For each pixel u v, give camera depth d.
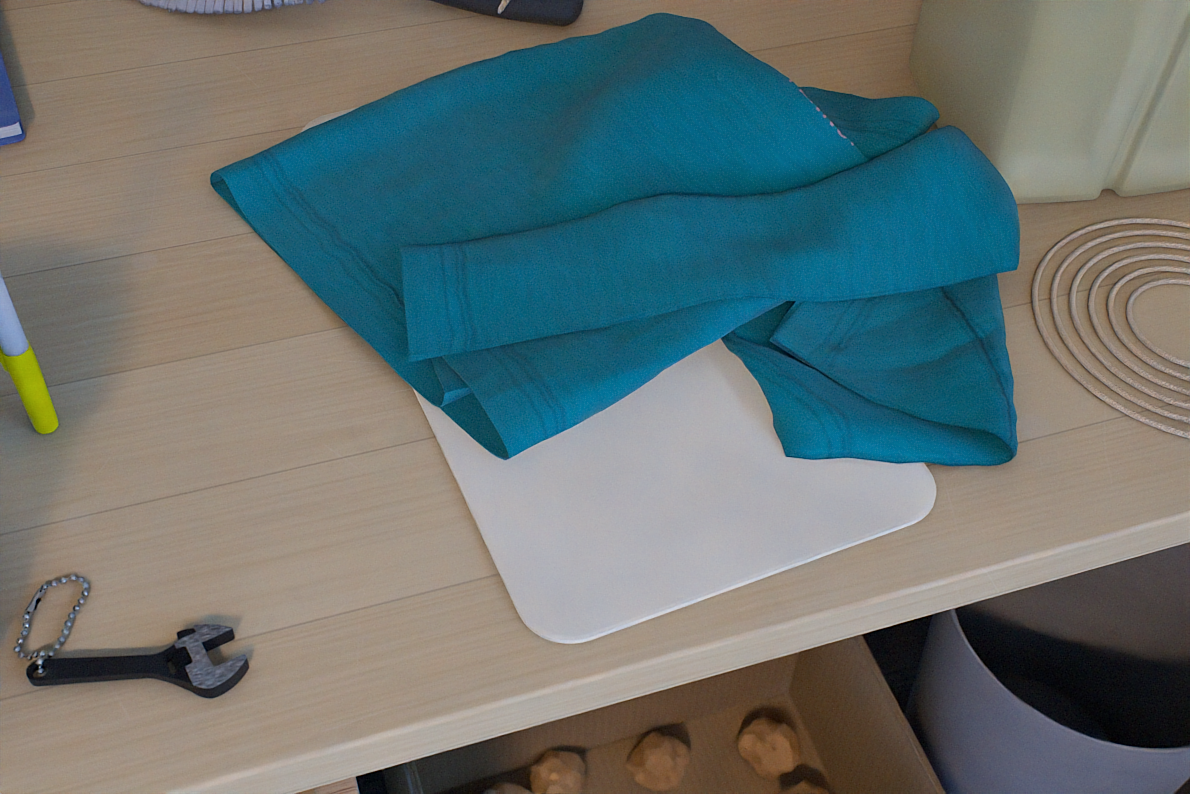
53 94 0.632
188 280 0.554
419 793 1.006
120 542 0.469
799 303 0.542
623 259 0.545
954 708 1.070
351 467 0.494
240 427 0.504
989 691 1.008
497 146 0.611
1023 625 1.264
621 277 0.541
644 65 0.611
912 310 0.551
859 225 0.551
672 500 0.487
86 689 0.432
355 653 0.444
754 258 0.544
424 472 0.494
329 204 0.582
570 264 0.546
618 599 0.458
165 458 0.494
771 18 0.695
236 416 0.508
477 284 0.539
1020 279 0.573
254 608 0.453
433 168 0.600
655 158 0.587
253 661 0.440
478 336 0.526
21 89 0.633
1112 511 0.493
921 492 0.493
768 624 0.456
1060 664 1.284
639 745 1.225
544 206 0.582
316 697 0.433
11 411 0.506
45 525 0.472
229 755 0.418
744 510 0.485
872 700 1.101
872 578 0.470
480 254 0.549
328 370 0.525
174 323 0.538
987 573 0.476
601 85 0.626
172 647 0.436
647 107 0.593
